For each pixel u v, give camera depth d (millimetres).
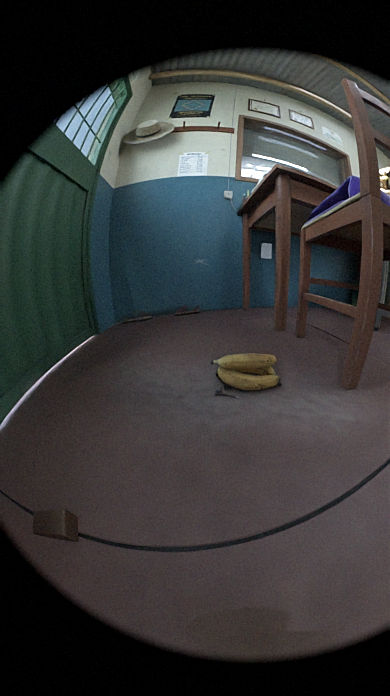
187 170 715
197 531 117
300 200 533
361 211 220
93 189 379
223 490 171
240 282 1227
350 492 157
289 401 335
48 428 171
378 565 50
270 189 606
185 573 67
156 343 623
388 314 751
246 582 66
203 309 1226
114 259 845
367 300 272
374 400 319
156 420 271
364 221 223
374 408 296
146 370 431
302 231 515
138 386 360
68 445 164
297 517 136
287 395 353
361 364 331
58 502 70
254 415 300
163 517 124
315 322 949
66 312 482
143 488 153
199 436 250
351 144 748
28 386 226
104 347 590
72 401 267
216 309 1257
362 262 264
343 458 205
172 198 798
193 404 321
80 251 502
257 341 642
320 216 383
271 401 336
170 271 1035
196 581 60
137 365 455
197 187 812
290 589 55
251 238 1105
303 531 118
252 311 1190
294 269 1306
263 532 124
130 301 1015
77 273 528
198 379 403
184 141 554
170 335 711
